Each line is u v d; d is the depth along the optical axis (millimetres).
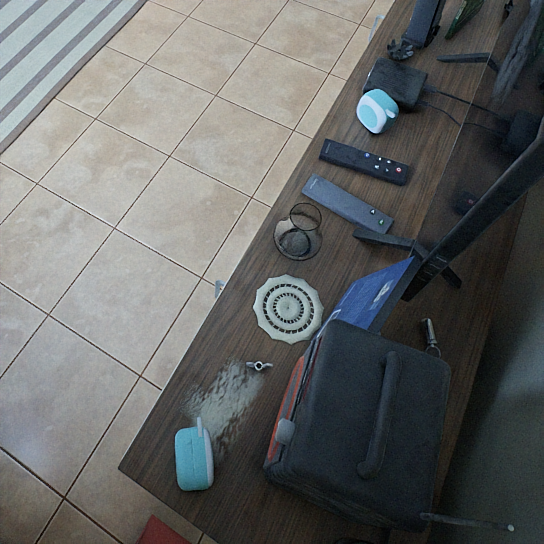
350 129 1069
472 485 751
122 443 1282
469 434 843
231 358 818
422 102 1086
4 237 1596
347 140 1053
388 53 1168
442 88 1129
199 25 2121
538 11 778
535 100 541
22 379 1366
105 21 2127
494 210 558
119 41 2073
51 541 1174
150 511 1204
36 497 1220
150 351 1404
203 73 1972
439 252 668
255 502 712
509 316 917
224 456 743
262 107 1877
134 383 1359
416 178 1002
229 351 824
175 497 716
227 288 882
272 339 834
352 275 893
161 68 1989
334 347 566
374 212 937
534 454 639
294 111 1866
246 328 844
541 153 472
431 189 988
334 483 496
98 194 1679
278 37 2079
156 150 1774
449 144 1046
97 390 1350
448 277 869
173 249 1570
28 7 2180
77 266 1542
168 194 1677
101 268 1537
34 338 1425
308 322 849
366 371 552
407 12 1267
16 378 1368
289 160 1748
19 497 1221
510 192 527
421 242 796
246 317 854
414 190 987
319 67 1985
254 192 1679
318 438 517
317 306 862
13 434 1295
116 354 1400
